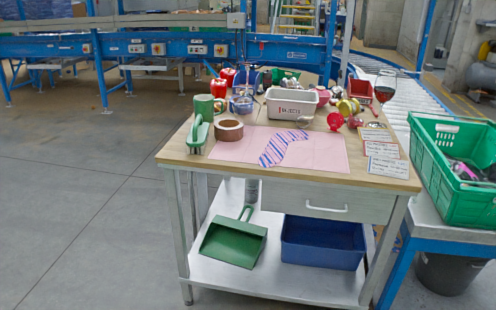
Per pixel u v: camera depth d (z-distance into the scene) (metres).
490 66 3.798
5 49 3.471
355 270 1.332
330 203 0.980
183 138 1.127
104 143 2.856
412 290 1.275
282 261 1.392
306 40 2.764
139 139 2.926
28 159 2.589
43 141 2.898
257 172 0.956
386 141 1.108
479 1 3.731
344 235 1.541
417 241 0.955
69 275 1.535
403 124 1.749
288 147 1.067
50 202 2.069
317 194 0.975
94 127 3.174
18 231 1.801
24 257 1.621
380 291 1.282
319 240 1.515
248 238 1.529
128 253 1.694
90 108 3.661
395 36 7.249
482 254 0.926
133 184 2.283
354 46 7.549
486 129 1.293
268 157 0.998
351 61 3.167
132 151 2.722
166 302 1.427
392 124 1.762
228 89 1.624
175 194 1.095
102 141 2.892
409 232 0.967
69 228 1.850
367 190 0.911
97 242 1.757
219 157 1.006
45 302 1.381
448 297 1.231
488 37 3.901
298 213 1.025
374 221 0.978
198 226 1.903
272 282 1.301
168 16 2.785
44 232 1.807
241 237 1.535
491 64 3.784
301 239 1.523
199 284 1.310
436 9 5.017
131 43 3.123
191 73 4.978
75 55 3.318
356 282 1.287
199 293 1.478
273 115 1.270
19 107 3.765
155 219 1.951
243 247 1.476
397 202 0.927
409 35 6.418
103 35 3.138
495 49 3.726
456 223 0.965
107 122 3.284
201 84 4.443
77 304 1.386
